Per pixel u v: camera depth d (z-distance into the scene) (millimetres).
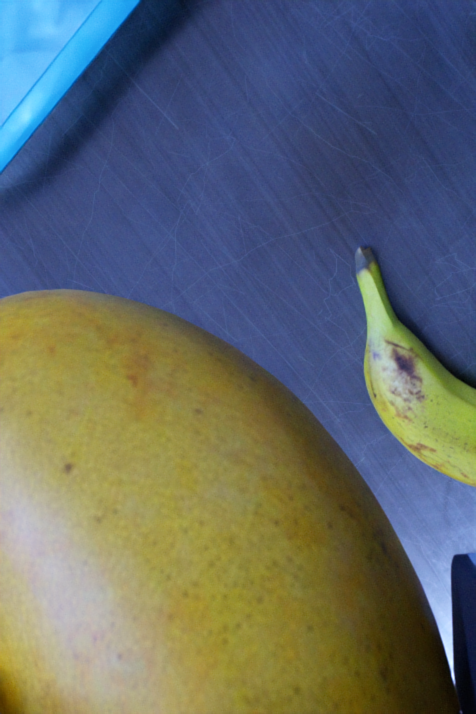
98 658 118
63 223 410
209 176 394
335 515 129
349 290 398
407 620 129
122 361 131
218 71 382
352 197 387
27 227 413
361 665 121
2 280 422
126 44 384
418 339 389
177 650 116
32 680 122
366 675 121
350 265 395
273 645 117
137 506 122
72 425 125
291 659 117
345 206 389
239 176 392
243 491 124
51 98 335
